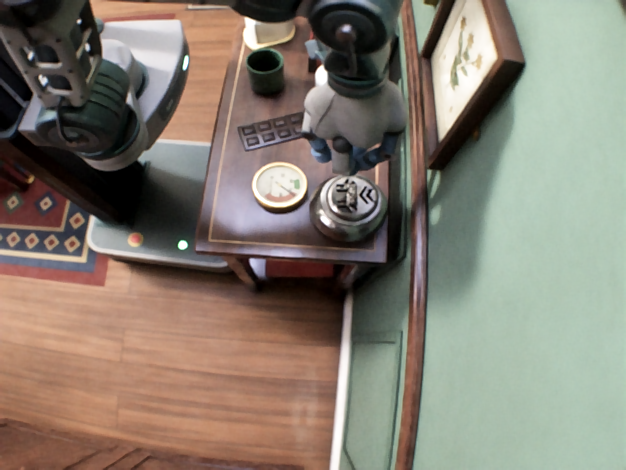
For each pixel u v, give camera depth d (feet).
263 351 4.907
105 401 4.706
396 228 2.780
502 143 1.230
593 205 0.757
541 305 0.945
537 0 0.909
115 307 5.014
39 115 1.530
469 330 1.396
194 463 4.019
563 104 0.862
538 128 0.996
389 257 2.815
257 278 4.403
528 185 1.059
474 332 1.350
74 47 1.242
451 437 1.376
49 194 5.381
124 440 4.582
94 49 1.451
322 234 2.559
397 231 2.742
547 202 0.955
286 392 4.784
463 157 1.589
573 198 0.837
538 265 0.982
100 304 5.020
